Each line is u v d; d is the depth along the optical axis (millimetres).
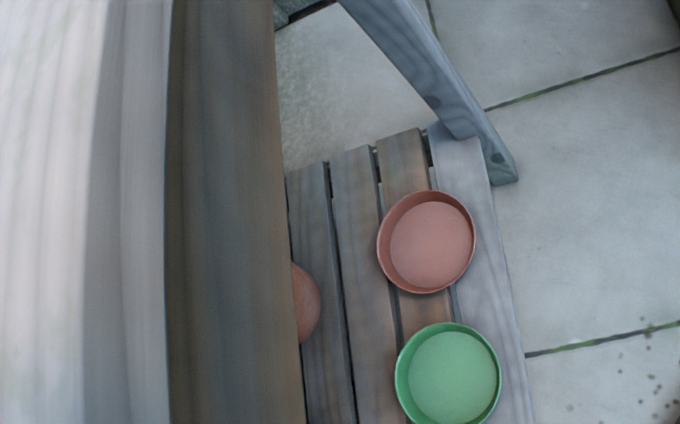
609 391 761
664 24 848
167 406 93
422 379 679
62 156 95
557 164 890
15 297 92
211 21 212
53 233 90
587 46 911
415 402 675
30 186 99
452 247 705
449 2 1078
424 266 718
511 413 617
